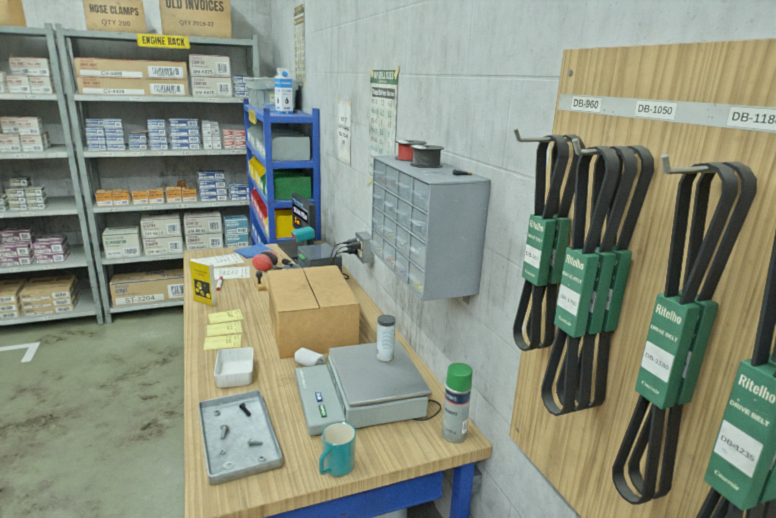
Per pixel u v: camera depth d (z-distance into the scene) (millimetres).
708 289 658
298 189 2840
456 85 1318
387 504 1337
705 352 699
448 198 1176
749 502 564
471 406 1401
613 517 895
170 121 3540
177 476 2350
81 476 2330
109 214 3897
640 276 792
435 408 1444
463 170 1305
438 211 1178
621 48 786
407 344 1785
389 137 1784
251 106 3283
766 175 604
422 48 1484
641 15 772
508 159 1131
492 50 1151
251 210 3702
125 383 3028
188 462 1213
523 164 1081
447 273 1245
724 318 669
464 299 1372
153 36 3232
